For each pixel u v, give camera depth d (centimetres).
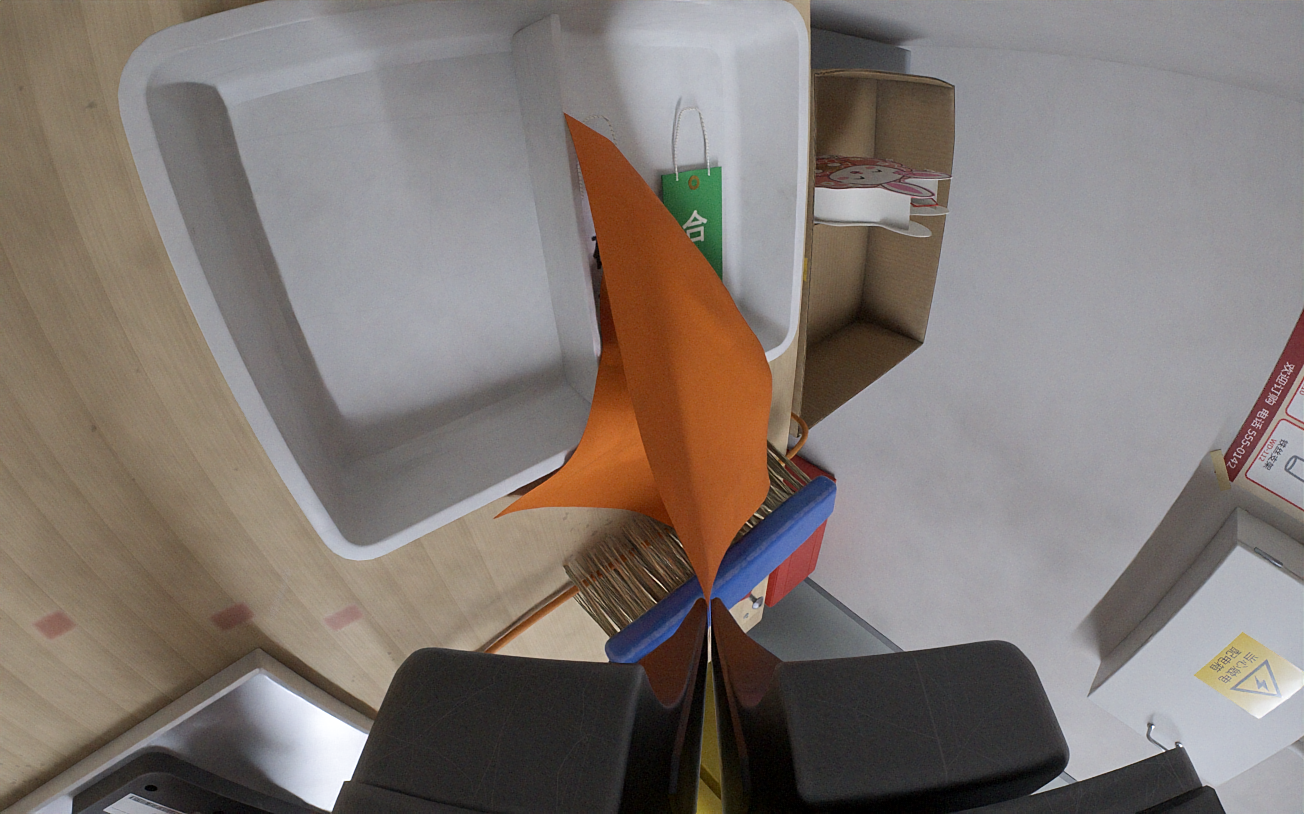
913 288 69.0
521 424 17.7
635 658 21.0
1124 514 61.6
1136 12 21.1
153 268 9.2
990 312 72.4
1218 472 46.3
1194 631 46.4
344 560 16.5
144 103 5.8
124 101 5.5
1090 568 69.2
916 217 63.3
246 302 10.4
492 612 22.7
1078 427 65.3
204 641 13.6
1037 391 69.9
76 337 8.3
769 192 19.2
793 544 26.5
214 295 8.4
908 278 69.0
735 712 6.1
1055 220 57.3
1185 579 51.8
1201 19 17.1
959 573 96.9
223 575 13.5
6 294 6.6
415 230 13.4
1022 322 68.1
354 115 10.9
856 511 118.7
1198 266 42.1
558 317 17.5
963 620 99.6
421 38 10.6
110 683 11.2
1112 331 55.8
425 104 11.9
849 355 70.6
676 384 14.1
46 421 8.2
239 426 12.4
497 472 15.8
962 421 84.8
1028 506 77.8
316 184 11.1
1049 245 59.6
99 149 7.1
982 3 30.7
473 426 17.4
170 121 6.9
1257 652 37.4
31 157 5.9
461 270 14.9
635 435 18.7
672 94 16.5
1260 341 37.3
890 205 42.6
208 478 12.2
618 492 24.3
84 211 7.4
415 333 14.8
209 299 8.2
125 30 6.3
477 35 11.5
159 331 9.9
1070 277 58.7
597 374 16.1
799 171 17.7
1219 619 42.7
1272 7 10.6
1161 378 51.3
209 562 13.0
